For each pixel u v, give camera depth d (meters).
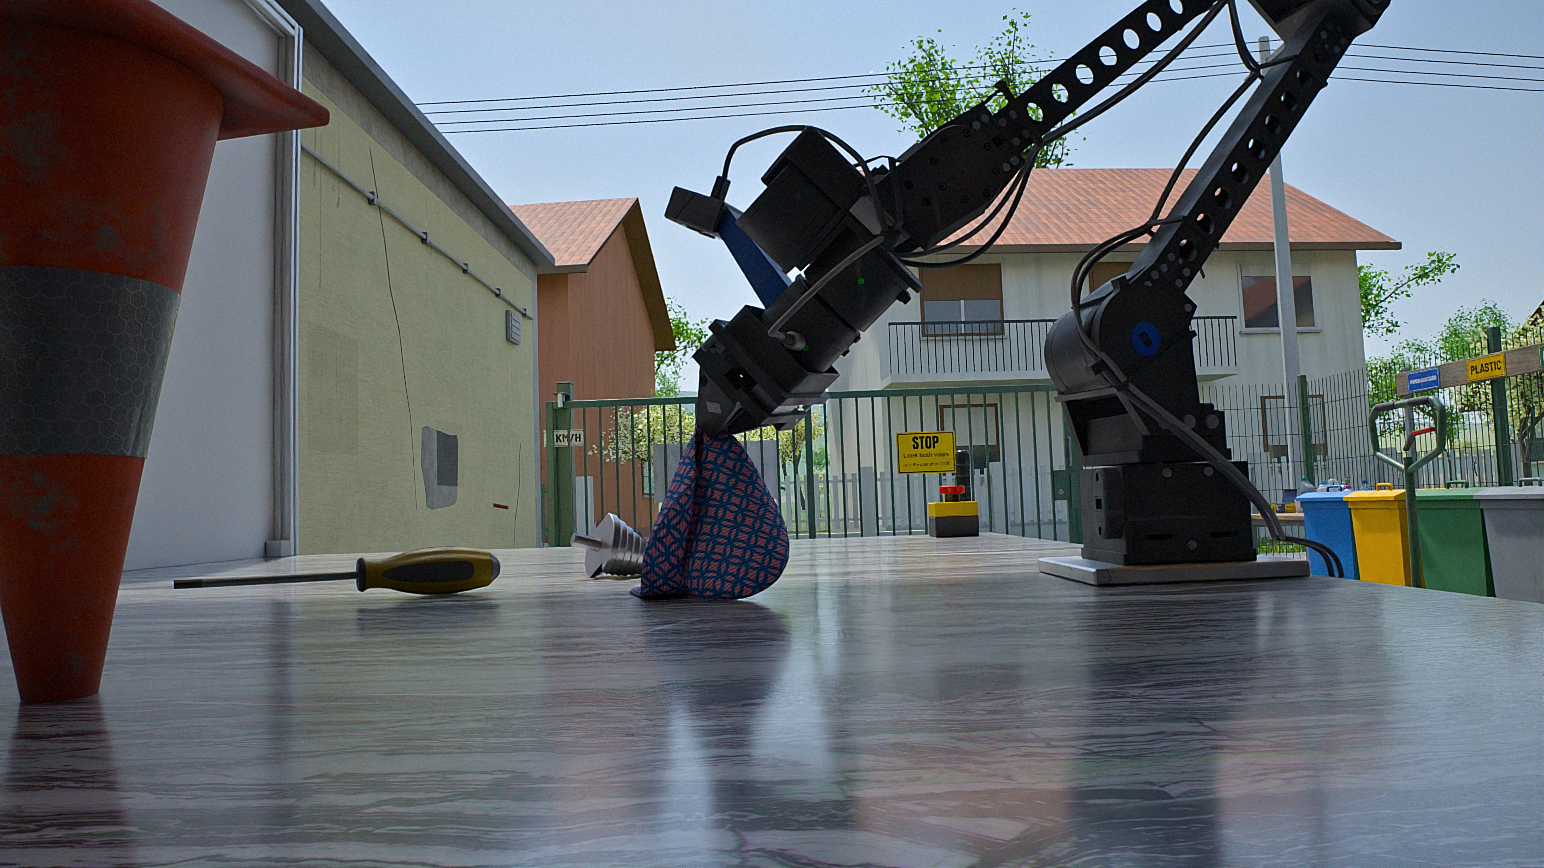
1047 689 0.303
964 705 0.285
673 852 0.171
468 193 5.162
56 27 0.311
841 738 0.251
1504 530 4.207
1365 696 0.271
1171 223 0.719
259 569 1.220
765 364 0.632
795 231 0.619
